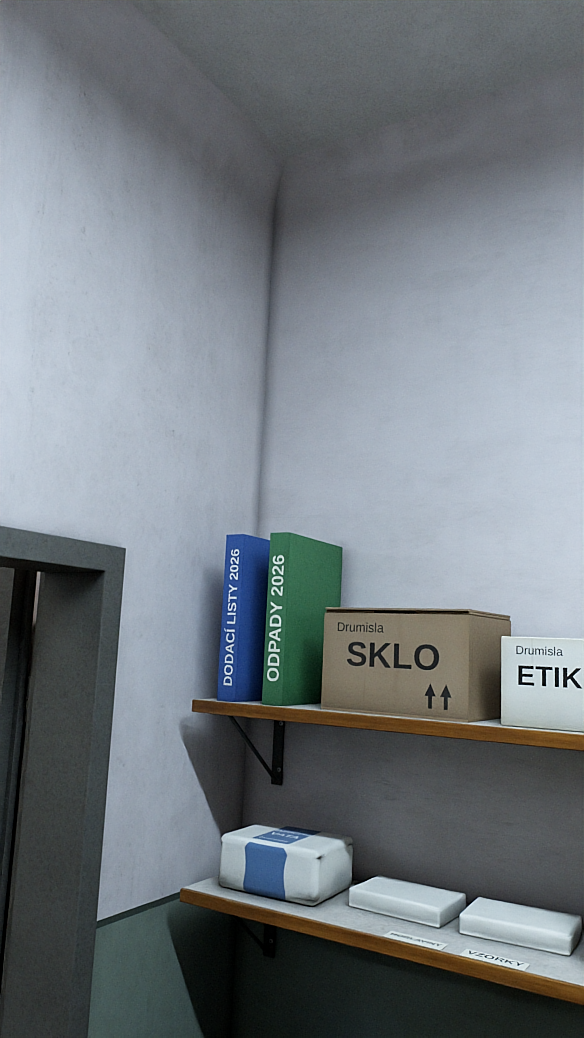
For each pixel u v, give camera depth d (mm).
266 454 1768
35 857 1323
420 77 1489
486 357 1536
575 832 1323
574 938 1185
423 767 1473
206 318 1627
